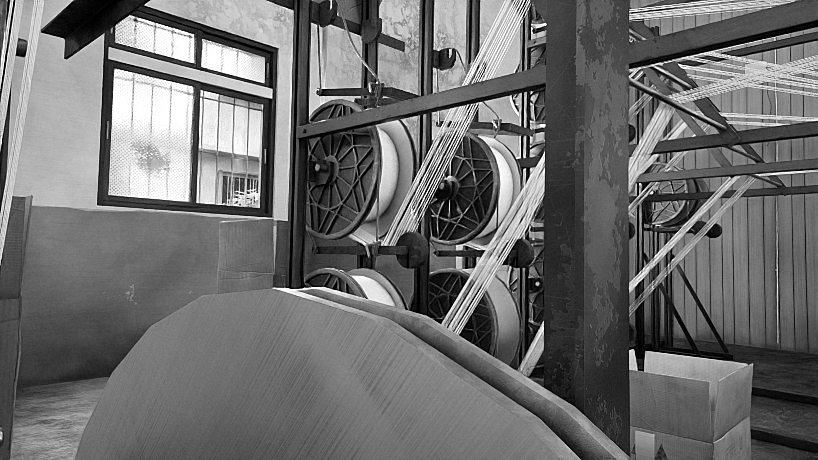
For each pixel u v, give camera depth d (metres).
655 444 1.514
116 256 3.303
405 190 1.861
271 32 4.057
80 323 3.168
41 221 3.053
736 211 5.132
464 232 2.267
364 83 2.139
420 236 1.734
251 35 3.946
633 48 1.098
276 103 4.086
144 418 0.266
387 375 0.157
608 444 0.133
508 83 1.295
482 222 2.194
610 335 0.245
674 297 5.453
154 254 3.450
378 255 1.720
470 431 0.136
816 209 4.735
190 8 3.650
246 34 3.919
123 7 0.729
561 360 0.275
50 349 3.068
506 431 0.129
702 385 1.446
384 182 1.845
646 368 1.896
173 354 0.249
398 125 1.900
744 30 0.969
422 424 0.147
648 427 1.528
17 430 2.277
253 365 0.204
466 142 2.285
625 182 0.259
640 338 4.195
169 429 0.247
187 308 0.243
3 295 1.139
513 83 1.285
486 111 5.786
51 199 3.087
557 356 0.277
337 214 1.856
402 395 0.153
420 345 0.153
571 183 0.276
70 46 0.877
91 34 0.811
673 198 3.496
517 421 0.128
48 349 3.062
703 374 1.786
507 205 2.277
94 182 3.233
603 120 0.246
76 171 3.173
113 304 3.286
